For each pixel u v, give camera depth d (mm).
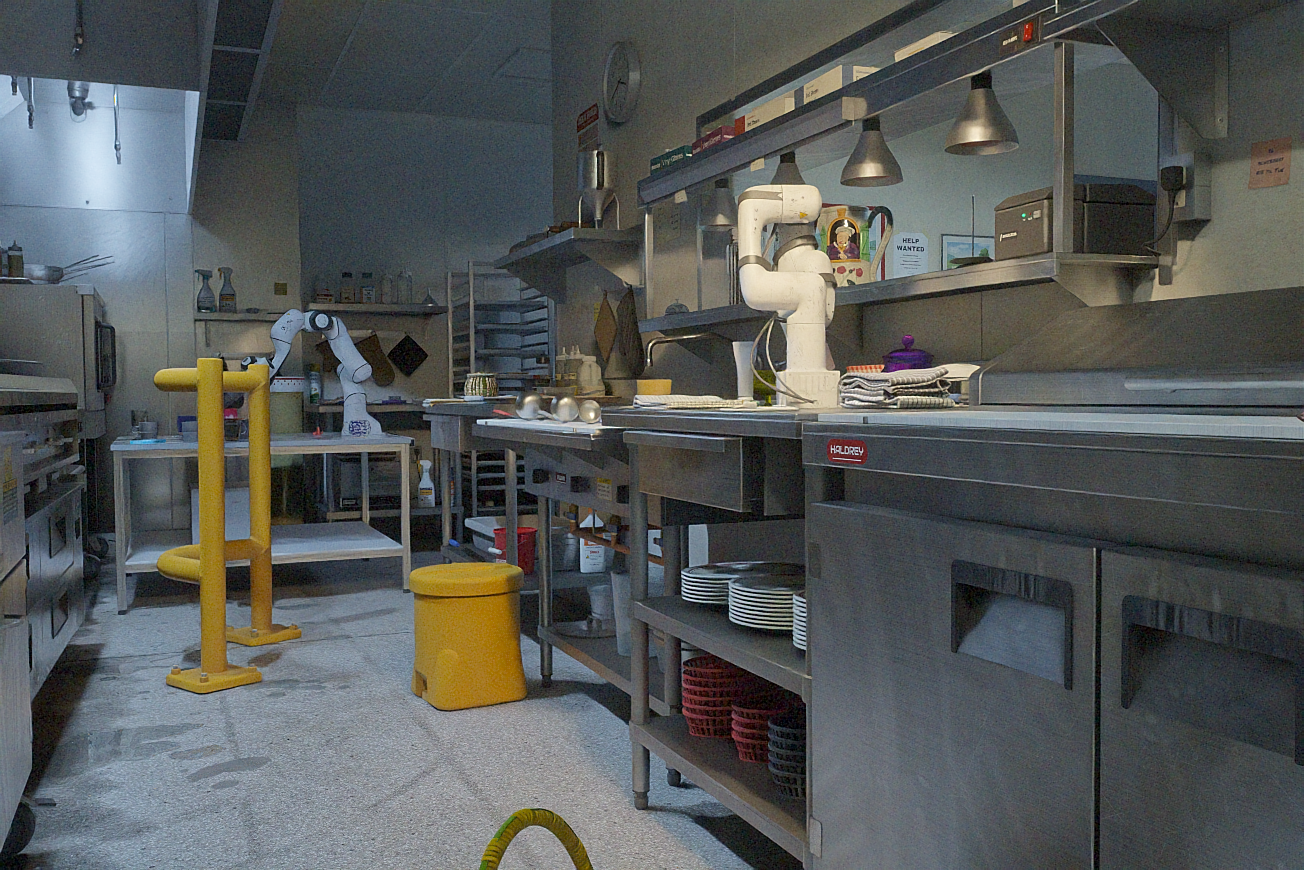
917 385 2151
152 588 5780
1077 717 1284
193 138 5203
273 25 4935
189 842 2477
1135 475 1181
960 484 1563
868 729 1673
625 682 3047
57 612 3633
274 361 5776
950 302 2705
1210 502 1097
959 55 2276
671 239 4183
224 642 3844
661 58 4234
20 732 2278
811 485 1882
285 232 7328
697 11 3941
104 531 6985
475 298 7813
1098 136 6548
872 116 2838
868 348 3027
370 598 5439
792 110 2885
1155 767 1183
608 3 4720
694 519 2758
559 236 4405
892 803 1621
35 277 6296
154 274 7045
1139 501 1275
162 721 3404
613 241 4653
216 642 3819
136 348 7020
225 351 7215
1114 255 2096
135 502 7046
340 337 5917
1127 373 1601
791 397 2350
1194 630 1130
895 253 6052
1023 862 1371
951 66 2300
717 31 3803
